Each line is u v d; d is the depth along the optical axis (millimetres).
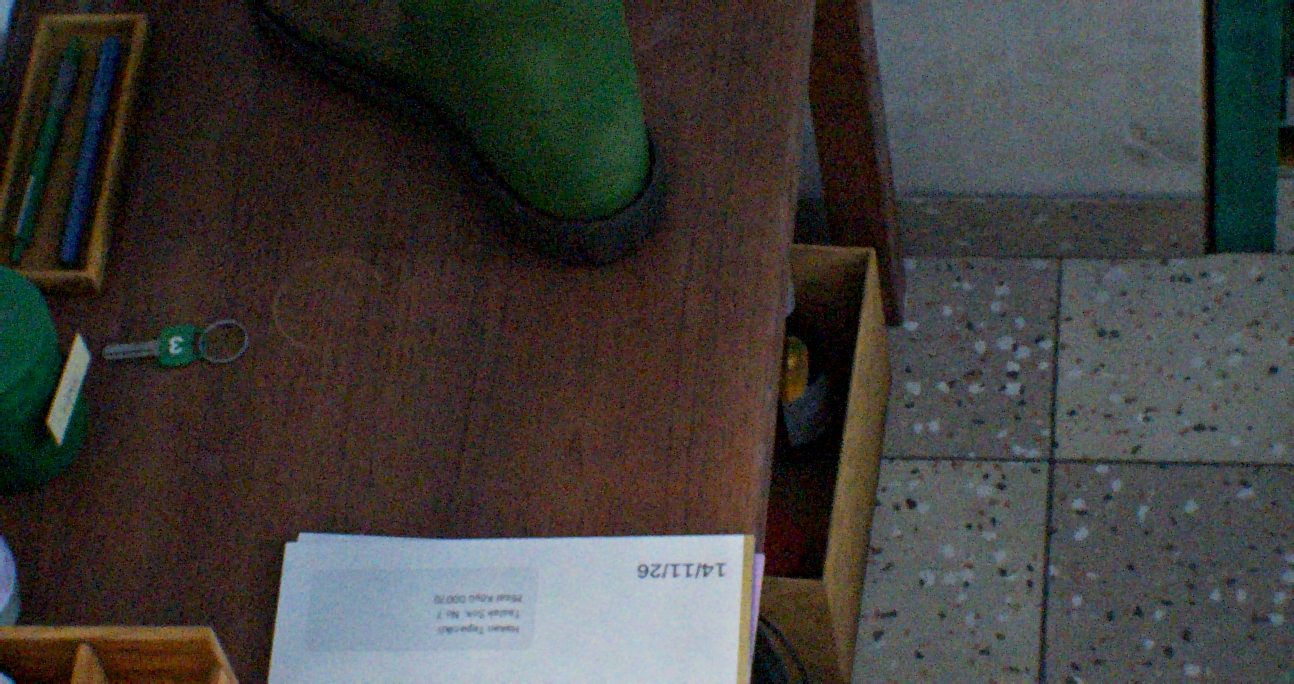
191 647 1534
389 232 1726
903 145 2540
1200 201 2549
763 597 2336
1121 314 2594
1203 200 2549
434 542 1617
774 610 2349
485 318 1690
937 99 2489
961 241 2621
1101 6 2380
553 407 1657
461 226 1722
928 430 2561
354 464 1655
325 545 1624
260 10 1785
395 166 1748
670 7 1780
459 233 1720
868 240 2518
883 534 2518
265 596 1621
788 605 2340
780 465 2556
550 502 1629
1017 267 2628
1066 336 2589
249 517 1646
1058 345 2587
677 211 1710
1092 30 2404
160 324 1714
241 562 1633
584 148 1623
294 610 1607
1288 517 2483
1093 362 2574
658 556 1597
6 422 1622
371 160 1752
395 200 1736
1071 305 2604
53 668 1561
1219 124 2476
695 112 1741
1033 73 2451
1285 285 2589
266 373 1690
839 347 2559
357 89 1771
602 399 1656
